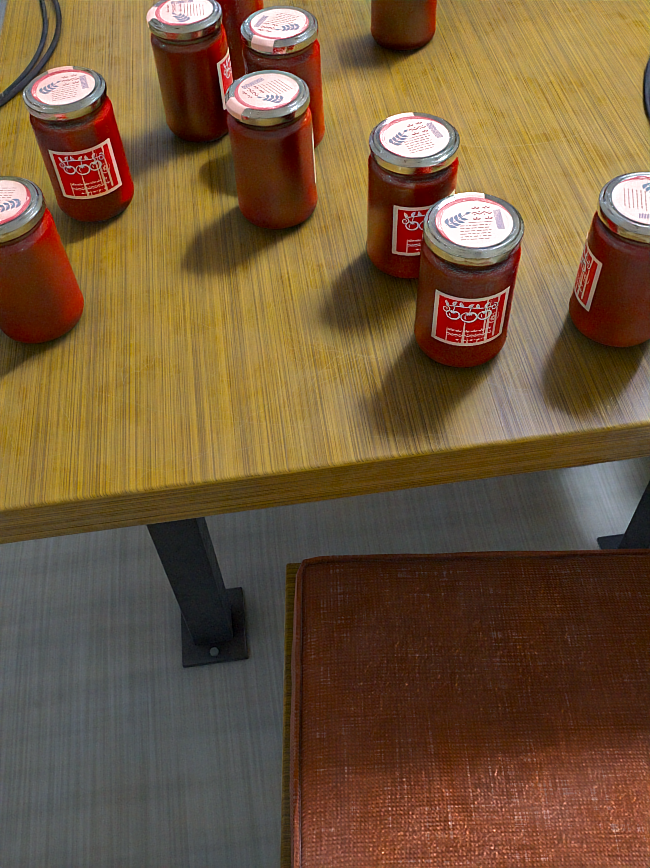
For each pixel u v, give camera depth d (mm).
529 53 891
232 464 594
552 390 621
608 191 574
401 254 668
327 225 741
